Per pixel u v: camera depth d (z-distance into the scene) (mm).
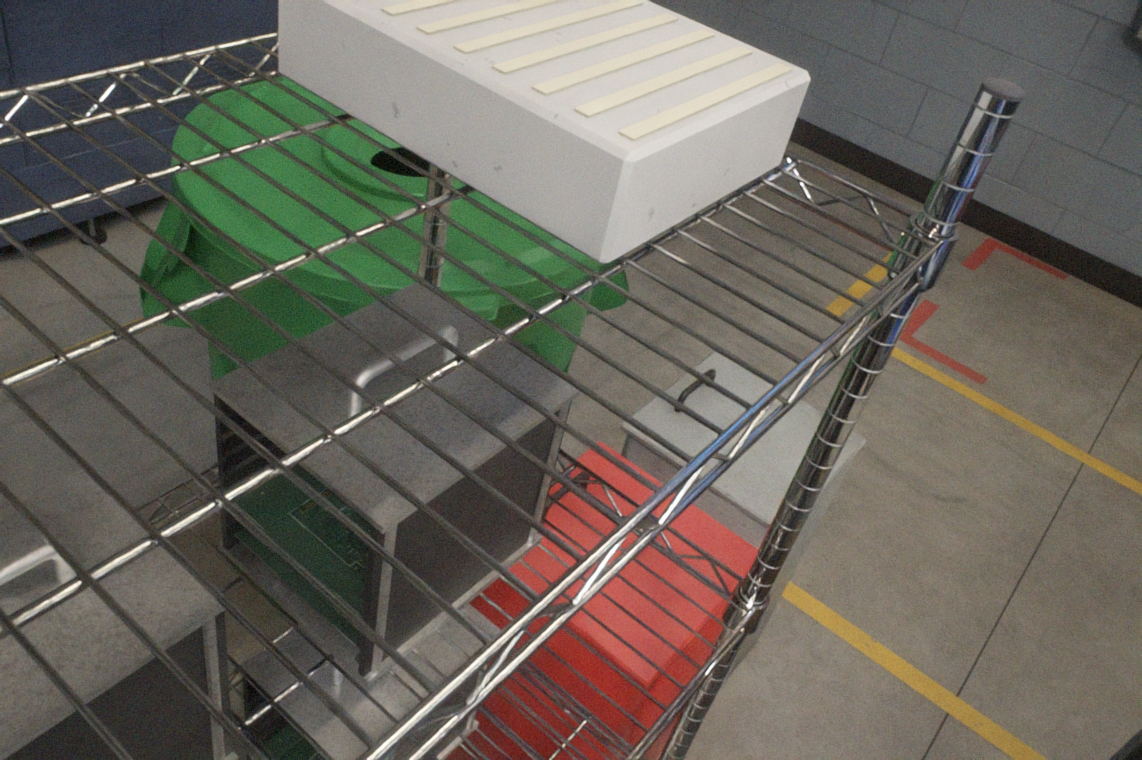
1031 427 2699
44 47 2162
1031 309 3208
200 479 371
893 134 3644
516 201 553
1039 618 2155
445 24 576
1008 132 3386
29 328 419
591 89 545
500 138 540
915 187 3669
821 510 1653
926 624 2084
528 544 883
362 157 1452
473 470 712
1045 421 2735
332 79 610
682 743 1039
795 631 2008
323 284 1240
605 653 1217
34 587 558
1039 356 2993
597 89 546
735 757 1763
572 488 402
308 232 1296
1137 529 2447
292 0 603
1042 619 2155
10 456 1998
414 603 755
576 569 370
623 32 619
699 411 1609
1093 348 3086
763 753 1779
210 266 1377
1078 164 3288
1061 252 3434
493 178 557
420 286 849
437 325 811
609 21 634
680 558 952
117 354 2284
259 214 517
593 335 2671
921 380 2782
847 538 2242
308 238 1285
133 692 555
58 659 527
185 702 605
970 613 2131
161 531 353
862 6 3523
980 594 2180
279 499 798
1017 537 2346
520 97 523
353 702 916
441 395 433
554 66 561
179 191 1336
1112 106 3154
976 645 2064
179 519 359
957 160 606
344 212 1349
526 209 550
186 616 561
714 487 1481
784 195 712
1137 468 2642
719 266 3068
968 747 1866
